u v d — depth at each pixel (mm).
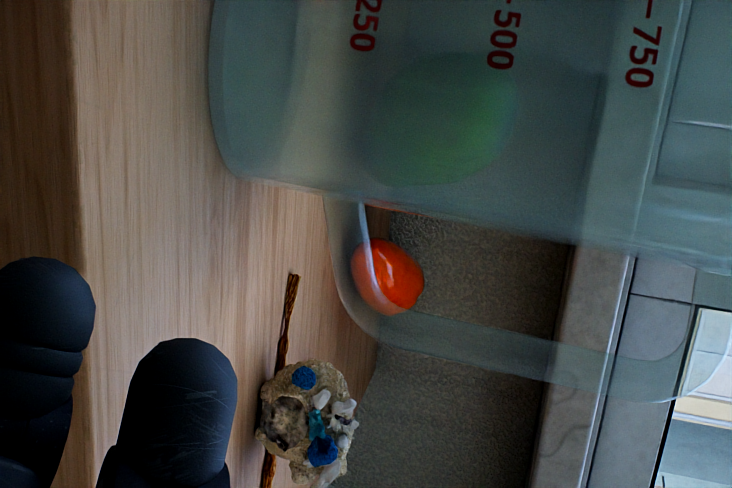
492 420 673
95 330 220
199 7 249
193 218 270
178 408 141
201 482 143
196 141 263
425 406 681
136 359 247
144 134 229
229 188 296
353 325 553
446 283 640
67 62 191
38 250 210
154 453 140
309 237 411
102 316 223
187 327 280
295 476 380
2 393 135
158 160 239
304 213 395
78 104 195
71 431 228
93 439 229
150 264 245
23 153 201
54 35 189
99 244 215
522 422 669
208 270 290
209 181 278
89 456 230
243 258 323
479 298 639
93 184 207
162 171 243
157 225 246
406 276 502
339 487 726
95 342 221
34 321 137
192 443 142
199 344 148
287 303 388
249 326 344
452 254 631
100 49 200
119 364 237
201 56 256
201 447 143
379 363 675
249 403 361
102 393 230
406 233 632
